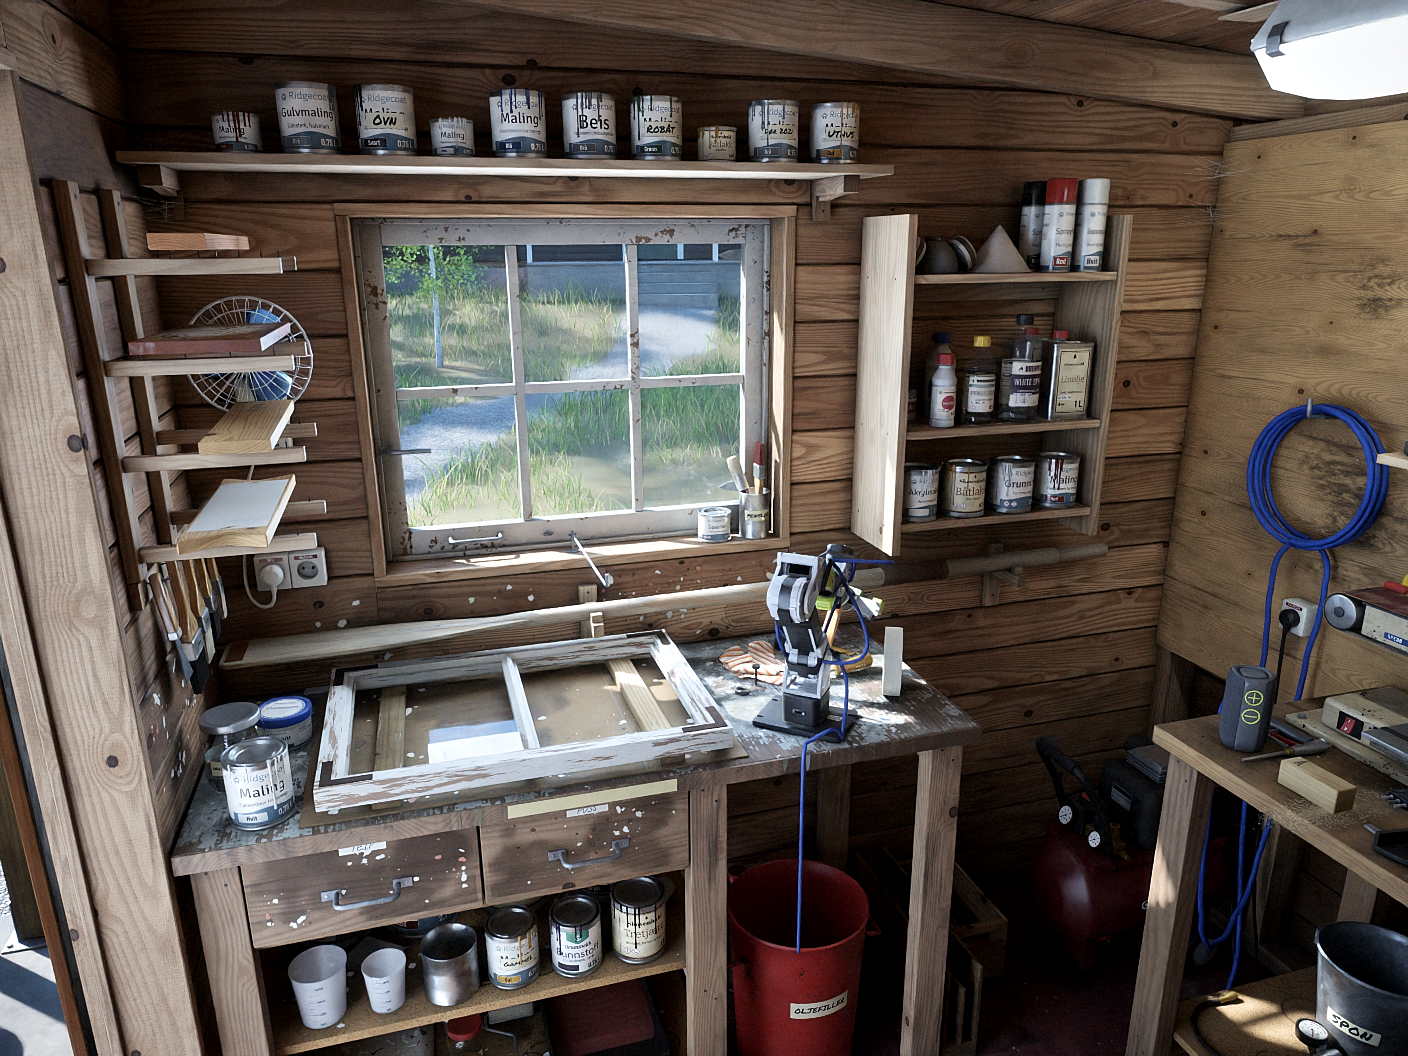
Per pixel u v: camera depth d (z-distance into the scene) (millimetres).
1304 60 1273
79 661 1379
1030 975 2472
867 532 2277
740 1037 2175
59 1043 2281
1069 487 2276
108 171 1563
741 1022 2148
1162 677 2755
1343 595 1819
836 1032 2088
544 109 1792
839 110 1929
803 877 2280
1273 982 2169
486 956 1967
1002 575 2449
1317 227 2153
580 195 1974
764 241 2206
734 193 2063
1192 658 2622
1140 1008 2058
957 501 2213
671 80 1964
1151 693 2804
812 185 2105
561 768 1690
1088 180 2103
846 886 2220
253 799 1563
